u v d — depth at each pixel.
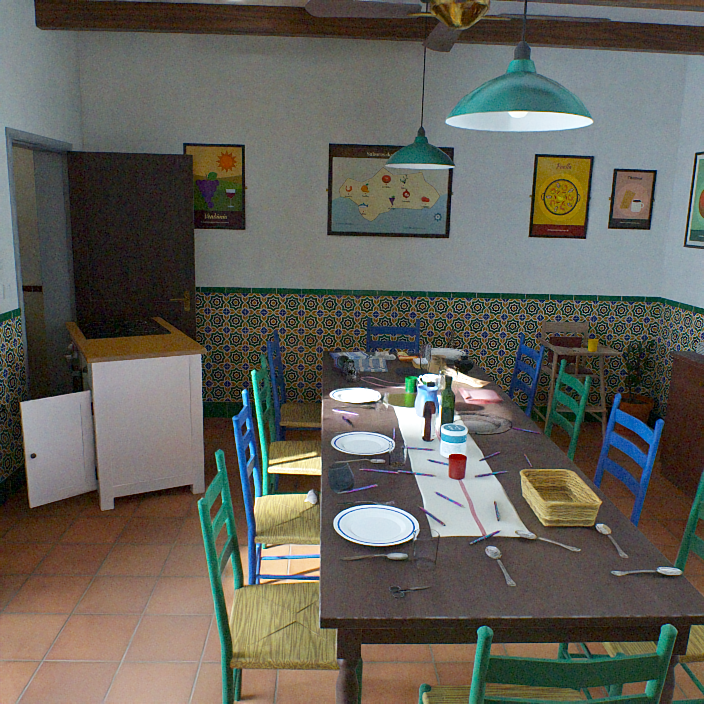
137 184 4.653
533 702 1.262
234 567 2.159
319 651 1.873
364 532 1.952
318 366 5.306
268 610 2.060
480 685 1.248
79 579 2.987
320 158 4.965
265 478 3.220
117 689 2.308
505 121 1.864
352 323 5.240
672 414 4.221
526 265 5.202
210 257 5.094
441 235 5.108
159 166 4.646
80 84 4.783
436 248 5.146
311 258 5.126
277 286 5.163
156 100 4.828
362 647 2.578
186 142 4.902
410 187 5.028
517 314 5.276
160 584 2.970
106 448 3.610
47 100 4.223
